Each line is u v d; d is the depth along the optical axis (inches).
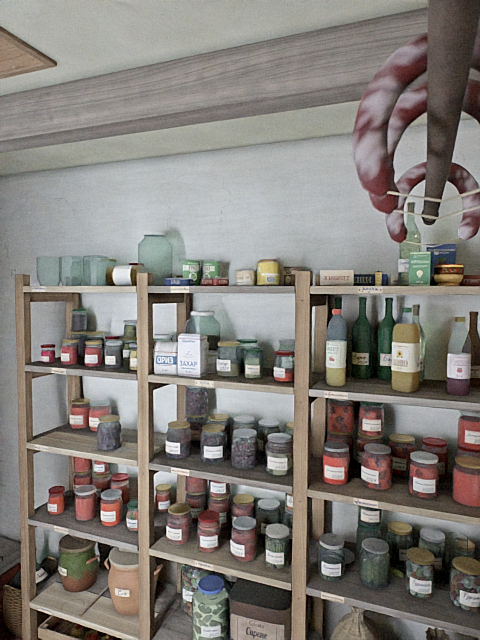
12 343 98.09
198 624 68.52
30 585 79.67
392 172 16.10
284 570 64.36
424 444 63.94
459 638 67.92
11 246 96.85
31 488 79.34
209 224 79.65
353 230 70.70
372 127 16.14
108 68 49.94
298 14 40.06
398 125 19.52
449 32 11.41
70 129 53.38
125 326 82.03
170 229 82.55
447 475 64.85
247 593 66.98
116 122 51.05
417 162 66.88
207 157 79.18
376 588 60.55
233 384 63.10
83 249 89.93
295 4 38.67
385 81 15.93
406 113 19.37
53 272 92.99
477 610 55.84
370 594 59.34
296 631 61.62
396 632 71.26
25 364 77.47
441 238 66.19
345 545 70.86
